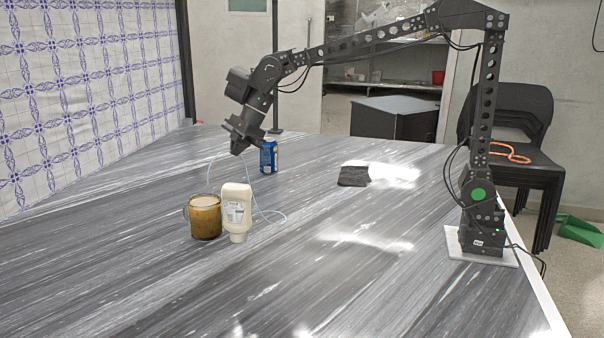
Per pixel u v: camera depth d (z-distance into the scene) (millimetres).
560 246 2461
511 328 743
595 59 2412
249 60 2874
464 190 910
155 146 1655
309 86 2835
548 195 2186
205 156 1557
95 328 724
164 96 1756
